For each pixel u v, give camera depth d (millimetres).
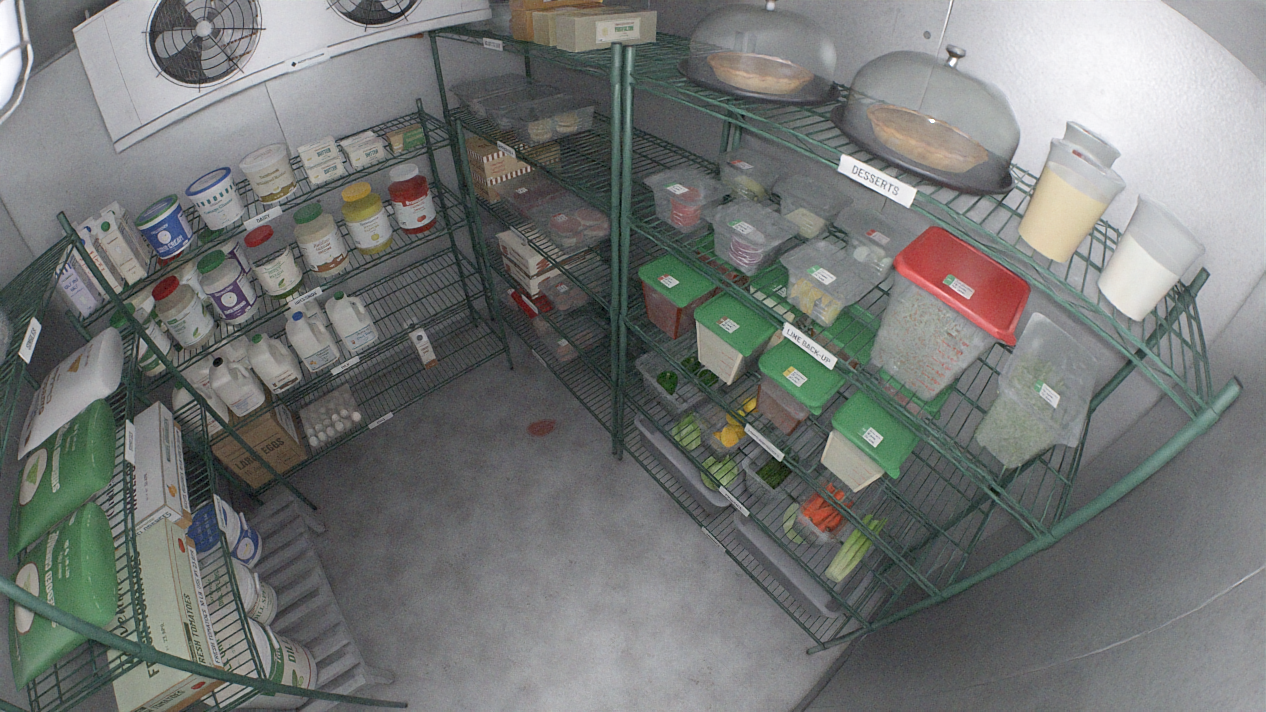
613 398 1844
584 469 2139
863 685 1149
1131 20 373
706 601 1749
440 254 2285
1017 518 648
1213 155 358
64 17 342
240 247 1453
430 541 1882
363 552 1826
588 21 964
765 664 1577
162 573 752
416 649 1582
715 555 1876
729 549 1892
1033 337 868
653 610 1726
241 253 1456
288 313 1715
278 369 1571
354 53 1399
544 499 2036
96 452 613
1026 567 819
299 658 1174
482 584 1774
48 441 588
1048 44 542
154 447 967
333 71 1392
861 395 1020
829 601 1550
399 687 1478
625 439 2248
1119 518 572
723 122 1259
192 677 630
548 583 1790
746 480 1895
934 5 675
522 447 2208
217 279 1228
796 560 1338
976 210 854
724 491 1478
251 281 1528
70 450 577
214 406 1459
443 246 2268
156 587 728
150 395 1546
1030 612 667
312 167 1237
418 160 1882
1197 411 336
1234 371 382
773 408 1151
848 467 1028
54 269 587
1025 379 693
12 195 693
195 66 840
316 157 1225
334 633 1584
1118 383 694
